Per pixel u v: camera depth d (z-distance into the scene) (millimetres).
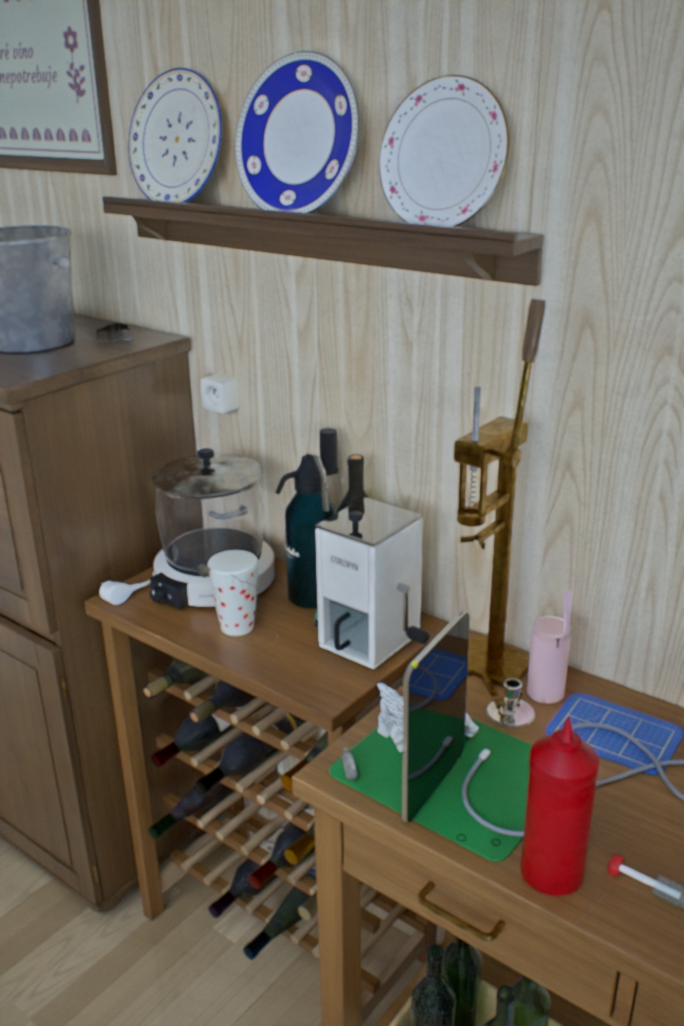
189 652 1652
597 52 1233
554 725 1444
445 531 1668
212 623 1734
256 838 1992
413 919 2025
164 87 1707
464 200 1377
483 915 1246
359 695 1527
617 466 1419
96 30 1756
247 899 2081
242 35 1573
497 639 1572
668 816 1266
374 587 1515
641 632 1491
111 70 1788
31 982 2032
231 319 1816
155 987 2018
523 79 1306
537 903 1137
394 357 1607
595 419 1415
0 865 2340
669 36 1173
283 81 1542
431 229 1372
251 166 1597
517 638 1650
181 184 1709
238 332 1817
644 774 1343
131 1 1698
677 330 1293
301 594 1765
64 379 1677
